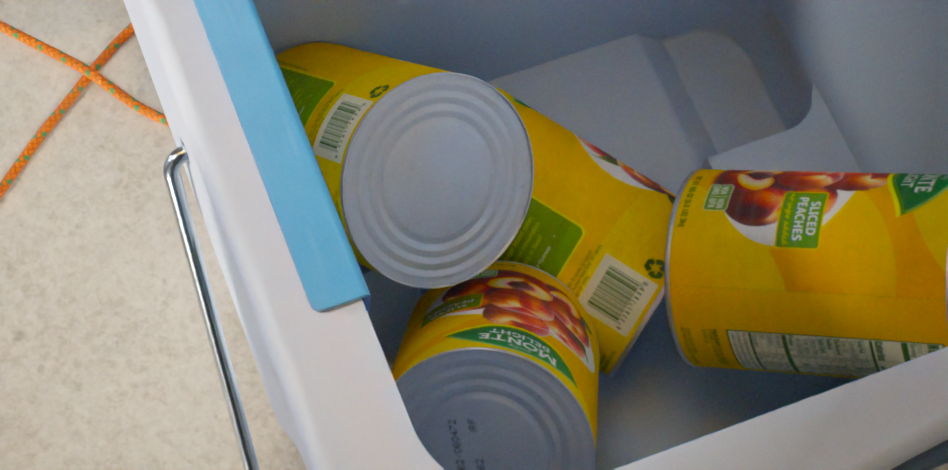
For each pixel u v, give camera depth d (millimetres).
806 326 652
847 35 748
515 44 790
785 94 814
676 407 750
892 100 729
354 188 624
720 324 669
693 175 697
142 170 811
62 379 769
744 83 834
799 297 651
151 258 793
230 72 456
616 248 701
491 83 812
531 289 681
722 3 823
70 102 820
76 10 845
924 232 633
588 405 624
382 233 630
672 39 842
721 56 839
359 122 623
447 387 616
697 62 838
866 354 647
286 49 716
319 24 710
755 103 829
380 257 631
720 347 676
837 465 419
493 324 635
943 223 632
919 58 701
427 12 734
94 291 786
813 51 779
